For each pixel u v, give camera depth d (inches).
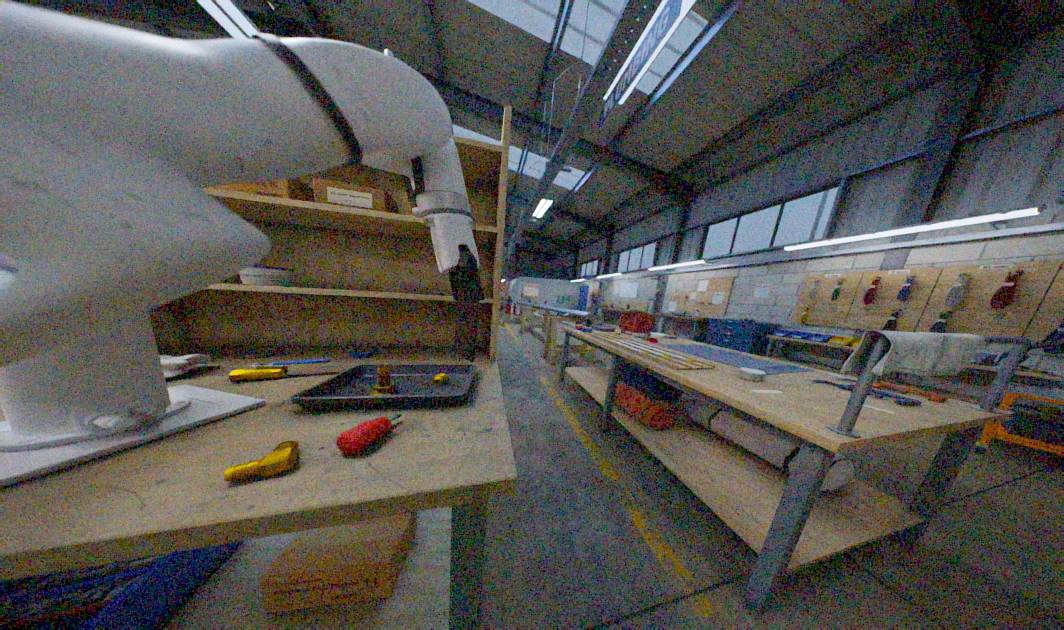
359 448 10.90
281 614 19.95
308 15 123.64
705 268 184.59
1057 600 29.40
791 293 134.34
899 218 104.92
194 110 5.01
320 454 10.99
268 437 11.97
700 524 36.80
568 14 104.54
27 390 9.75
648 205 271.25
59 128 3.79
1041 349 73.59
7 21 3.58
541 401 77.11
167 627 18.83
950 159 93.15
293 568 19.89
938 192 95.30
